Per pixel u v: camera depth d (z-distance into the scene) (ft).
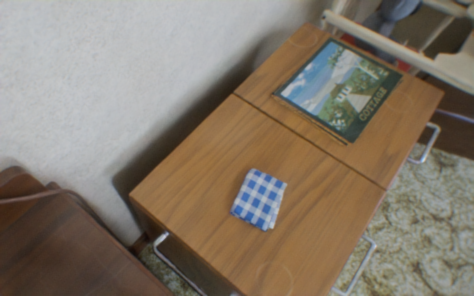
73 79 1.220
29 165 1.335
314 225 1.726
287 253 1.649
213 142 1.970
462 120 4.409
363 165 1.915
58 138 1.376
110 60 1.324
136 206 1.902
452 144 4.856
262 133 2.011
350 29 2.665
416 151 5.075
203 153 1.930
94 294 1.170
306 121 2.065
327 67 2.261
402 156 1.953
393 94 2.196
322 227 1.721
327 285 1.577
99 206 2.225
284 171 1.883
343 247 1.671
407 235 4.400
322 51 2.340
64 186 1.672
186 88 2.135
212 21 1.826
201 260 1.705
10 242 1.255
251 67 3.056
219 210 1.754
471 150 4.811
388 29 2.849
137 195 1.786
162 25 1.461
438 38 4.421
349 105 2.097
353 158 1.938
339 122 2.027
